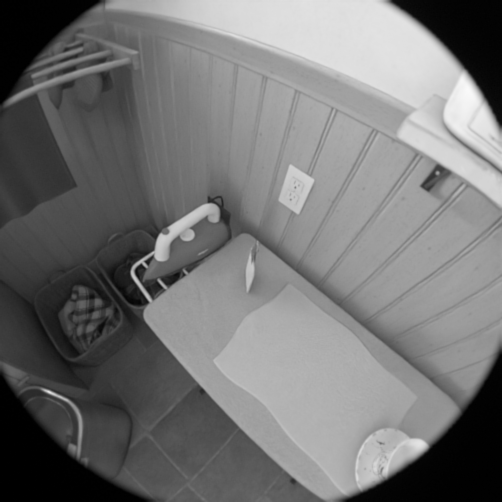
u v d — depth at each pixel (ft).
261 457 3.450
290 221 2.160
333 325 1.964
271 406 1.558
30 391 1.959
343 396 1.640
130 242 4.809
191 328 1.812
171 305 1.898
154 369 4.057
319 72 1.273
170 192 3.620
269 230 2.444
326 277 2.239
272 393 1.609
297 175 1.804
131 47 2.308
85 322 3.827
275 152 1.848
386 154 1.300
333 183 1.649
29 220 3.168
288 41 1.306
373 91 1.146
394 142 1.235
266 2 1.237
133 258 4.990
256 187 2.221
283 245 2.421
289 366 1.732
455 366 1.686
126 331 3.926
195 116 2.255
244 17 1.382
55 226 3.573
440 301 1.528
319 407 1.582
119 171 3.927
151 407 3.694
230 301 1.982
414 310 1.727
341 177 1.582
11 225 2.978
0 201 1.836
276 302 2.026
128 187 4.264
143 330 4.429
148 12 1.862
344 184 1.605
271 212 2.269
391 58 1.020
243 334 1.834
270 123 1.729
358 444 1.450
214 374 1.641
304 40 1.244
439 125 0.699
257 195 2.274
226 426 3.677
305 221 2.031
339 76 1.215
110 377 3.860
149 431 3.481
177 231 1.883
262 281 2.130
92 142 3.256
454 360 1.668
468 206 1.127
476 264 1.234
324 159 1.595
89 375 3.819
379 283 1.837
